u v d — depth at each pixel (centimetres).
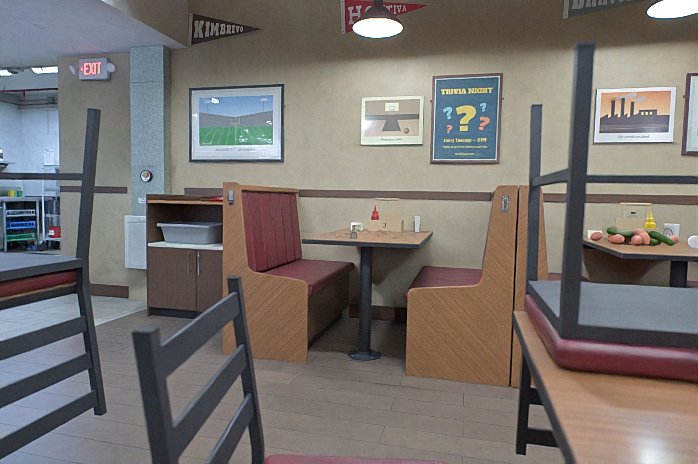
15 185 813.3
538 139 104.8
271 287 278.1
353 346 310.0
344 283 366.7
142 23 351.6
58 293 120.9
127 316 374.5
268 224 328.1
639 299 85.5
